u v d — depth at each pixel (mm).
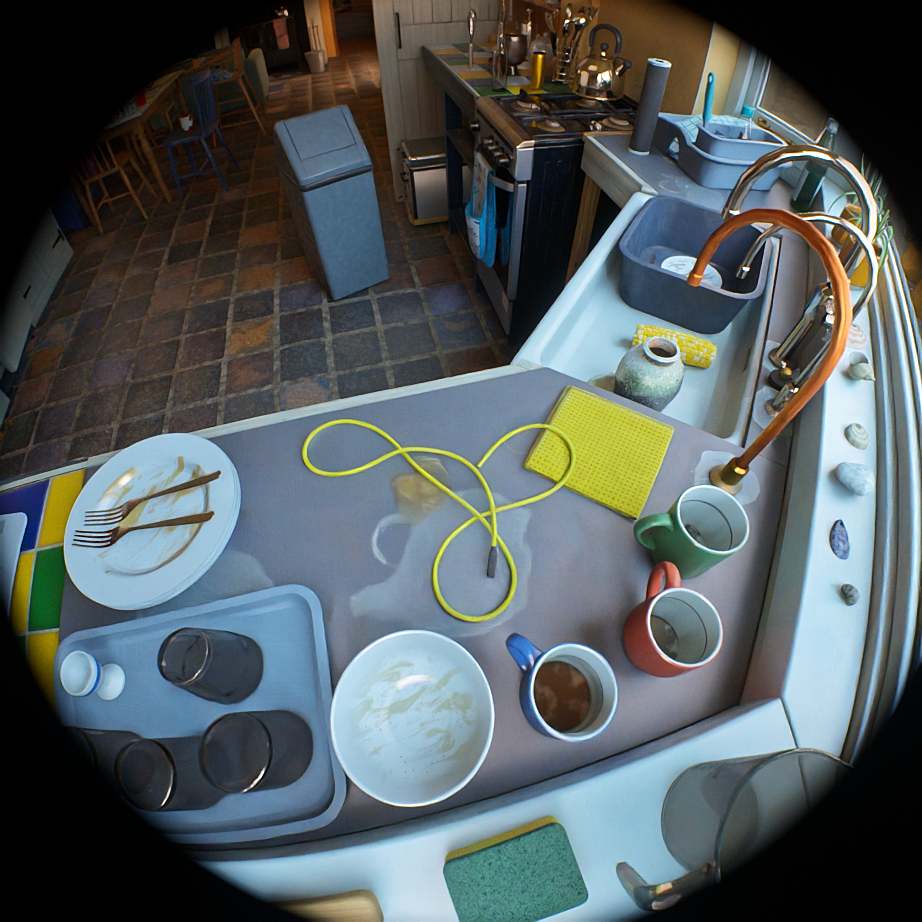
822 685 356
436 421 628
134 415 1843
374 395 653
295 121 1644
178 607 478
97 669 384
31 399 1916
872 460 493
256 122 3948
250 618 471
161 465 559
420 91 2304
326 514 547
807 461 526
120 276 2473
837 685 354
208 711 415
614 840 300
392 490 566
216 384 1938
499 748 407
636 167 1112
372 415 634
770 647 416
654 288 867
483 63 1820
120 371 2001
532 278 1685
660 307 897
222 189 3074
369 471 582
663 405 738
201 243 2633
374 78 4706
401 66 2167
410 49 2095
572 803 316
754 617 472
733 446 604
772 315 768
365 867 290
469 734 380
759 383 672
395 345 2067
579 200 1451
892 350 569
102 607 474
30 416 1852
